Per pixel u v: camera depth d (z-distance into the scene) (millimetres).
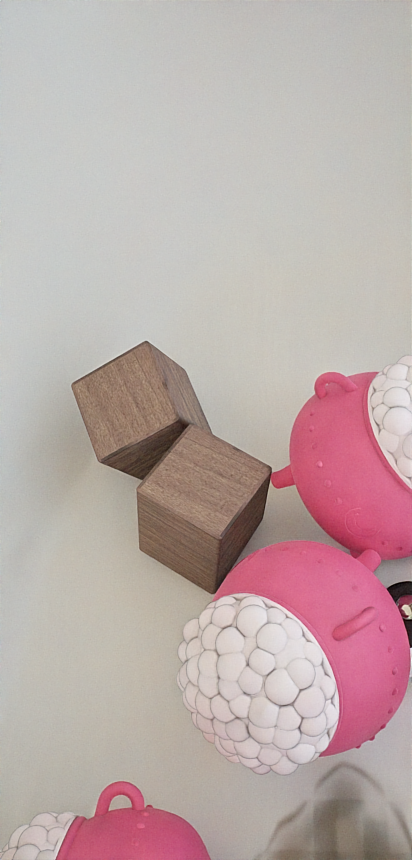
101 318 813
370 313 807
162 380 690
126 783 549
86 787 649
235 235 829
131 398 697
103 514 768
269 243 829
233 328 837
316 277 828
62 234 764
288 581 551
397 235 798
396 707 560
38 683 697
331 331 810
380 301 808
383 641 540
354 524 604
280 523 726
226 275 842
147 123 761
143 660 692
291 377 798
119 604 722
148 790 639
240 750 525
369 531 604
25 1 654
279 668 512
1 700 686
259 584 559
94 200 774
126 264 815
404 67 708
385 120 745
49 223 750
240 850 603
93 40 700
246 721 520
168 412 680
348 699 528
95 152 754
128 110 747
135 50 717
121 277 817
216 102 756
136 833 512
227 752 536
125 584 730
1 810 648
